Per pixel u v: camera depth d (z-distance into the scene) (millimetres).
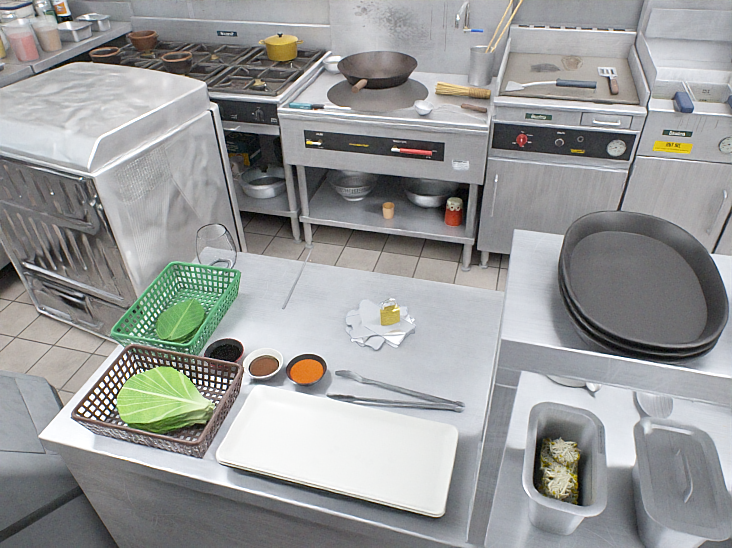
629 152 2113
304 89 2573
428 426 890
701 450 770
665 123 2016
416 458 856
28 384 1274
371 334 1097
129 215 1852
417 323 1130
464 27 2609
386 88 2390
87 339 2380
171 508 986
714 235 2220
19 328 2447
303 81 2588
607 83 2257
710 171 2075
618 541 769
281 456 866
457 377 1013
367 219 2711
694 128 1999
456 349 1069
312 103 2442
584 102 2139
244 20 2979
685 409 943
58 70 2226
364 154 2376
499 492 832
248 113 2456
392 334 1089
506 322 592
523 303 615
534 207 2363
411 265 2735
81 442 923
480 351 1063
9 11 2882
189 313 1138
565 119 2105
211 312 1076
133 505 1026
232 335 1117
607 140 2109
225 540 1007
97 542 1251
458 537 780
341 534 866
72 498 1136
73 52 2755
